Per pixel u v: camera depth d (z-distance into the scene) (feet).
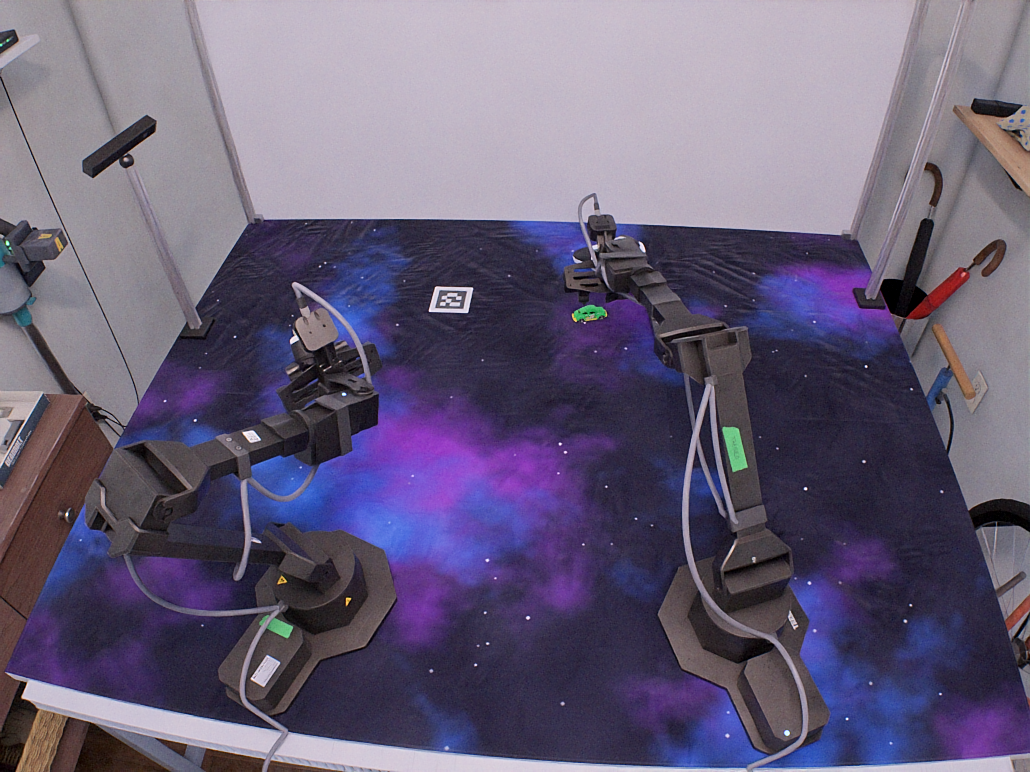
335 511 3.608
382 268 5.070
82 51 5.660
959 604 3.083
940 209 6.463
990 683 2.790
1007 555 5.380
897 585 3.185
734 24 4.178
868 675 2.883
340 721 2.840
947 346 5.464
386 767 2.711
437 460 3.829
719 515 3.524
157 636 3.104
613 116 4.744
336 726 2.824
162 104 6.130
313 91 4.763
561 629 3.126
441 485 3.712
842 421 3.930
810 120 4.596
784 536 3.418
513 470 3.769
